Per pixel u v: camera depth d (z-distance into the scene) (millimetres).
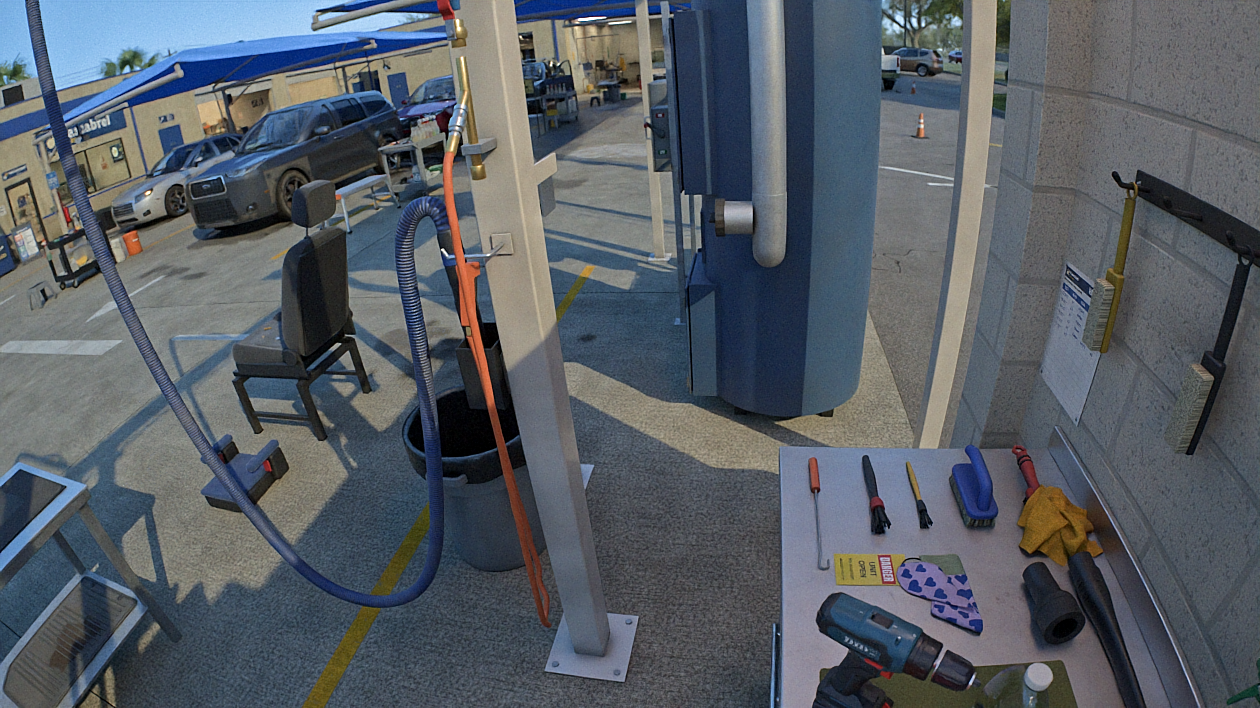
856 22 1895
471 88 978
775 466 2539
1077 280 1022
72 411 3463
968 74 1502
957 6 35403
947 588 850
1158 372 754
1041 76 933
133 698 1530
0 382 4132
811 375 2574
